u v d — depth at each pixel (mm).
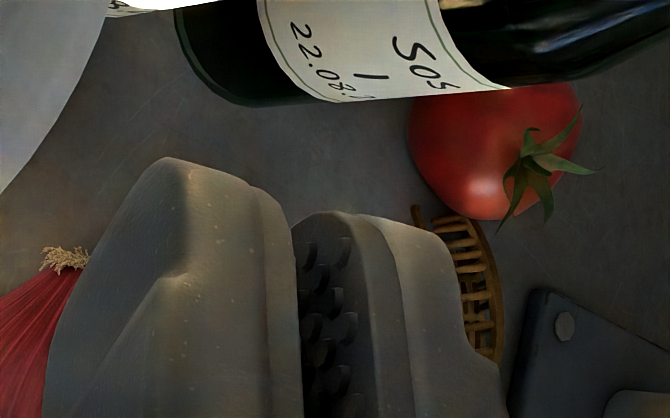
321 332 137
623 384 636
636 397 621
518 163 529
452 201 536
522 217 607
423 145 533
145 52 474
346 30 425
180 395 113
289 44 444
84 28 181
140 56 473
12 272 439
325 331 136
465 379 128
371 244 135
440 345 129
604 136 647
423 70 420
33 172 445
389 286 132
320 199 528
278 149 514
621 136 655
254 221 128
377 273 132
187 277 121
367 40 423
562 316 602
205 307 119
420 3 403
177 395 113
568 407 608
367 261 133
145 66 474
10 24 174
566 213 627
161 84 479
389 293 131
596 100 643
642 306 666
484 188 527
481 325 546
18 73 174
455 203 536
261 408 115
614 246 651
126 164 469
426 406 124
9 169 173
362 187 542
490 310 547
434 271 135
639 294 665
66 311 150
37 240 446
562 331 602
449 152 525
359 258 133
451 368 128
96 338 137
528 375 594
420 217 558
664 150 679
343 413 127
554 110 525
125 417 116
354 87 447
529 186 537
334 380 130
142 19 473
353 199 539
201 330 118
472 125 521
